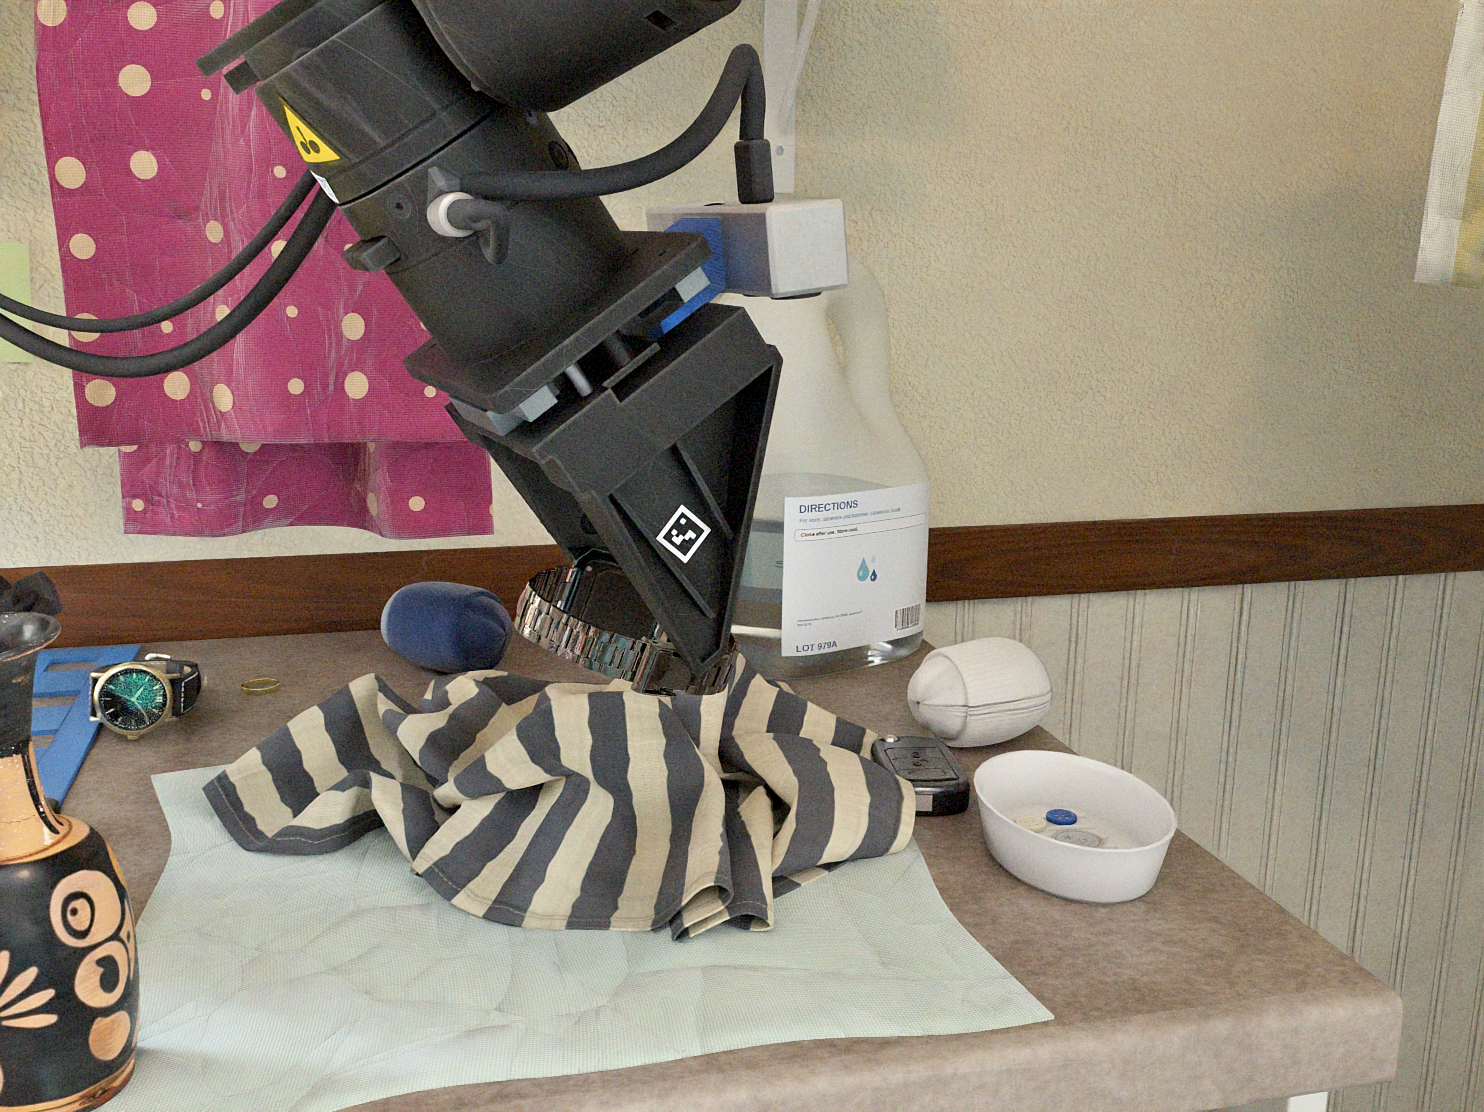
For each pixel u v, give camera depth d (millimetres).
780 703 779
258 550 1001
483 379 381
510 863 620
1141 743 1221
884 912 608
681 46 997
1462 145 702
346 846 667
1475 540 1247
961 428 1114
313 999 536
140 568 980
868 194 1054
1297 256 1155
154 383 751
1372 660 1263
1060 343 1120
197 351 473
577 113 990
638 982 550
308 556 1007
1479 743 1314
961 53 1048
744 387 408
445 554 1031
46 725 813
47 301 932
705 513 416
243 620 1005
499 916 594
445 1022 521
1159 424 1157
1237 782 1255
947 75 1049
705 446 412
